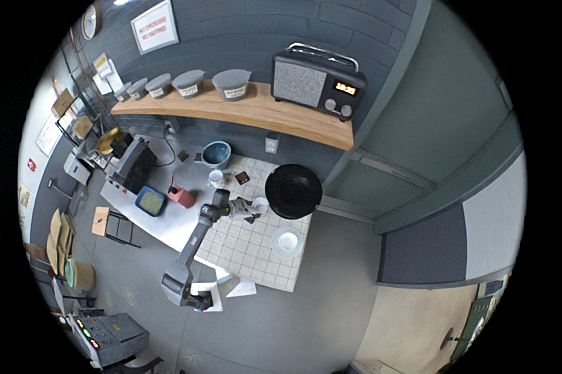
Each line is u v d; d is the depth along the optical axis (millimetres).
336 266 1470
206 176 894
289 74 328
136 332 714
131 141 747
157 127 913
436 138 530
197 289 633
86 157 432
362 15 186
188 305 389
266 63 421
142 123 904
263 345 1036
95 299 786
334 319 1179
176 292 319
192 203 811
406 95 459
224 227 762
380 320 1098
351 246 1572
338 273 1432
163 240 699
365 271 1427
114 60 359
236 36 342
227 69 466
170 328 996
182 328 1030
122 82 526
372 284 1346
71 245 1047
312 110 424
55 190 896
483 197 324
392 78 312
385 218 1488
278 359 941
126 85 552
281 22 280
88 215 1438
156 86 423
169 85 452
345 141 372
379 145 786
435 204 782
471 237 376
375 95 394
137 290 1138
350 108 340
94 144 1216
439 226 762
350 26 232
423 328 825
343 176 1177
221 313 1192
